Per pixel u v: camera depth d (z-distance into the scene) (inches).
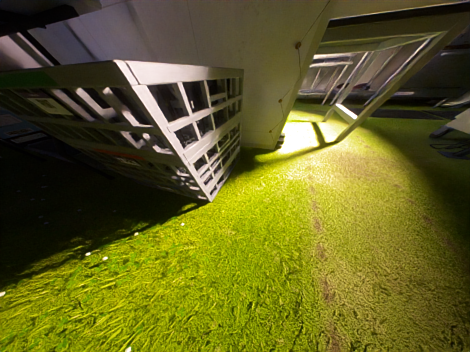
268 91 21.45
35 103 8.28
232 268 13.90
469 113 31.88
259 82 20.60
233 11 14.87
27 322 11.24
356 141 37.36
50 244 16.57
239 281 13.00
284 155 32.35
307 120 55.56
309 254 14.73
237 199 21.52
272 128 27.76
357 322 10.64
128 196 22.95
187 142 12.60
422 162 28.26
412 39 22.66
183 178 14.33
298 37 15.26
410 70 21.28
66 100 7.28
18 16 13.09
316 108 73.13
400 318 10.74
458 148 32.57
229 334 10.37
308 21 14.03
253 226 17.66
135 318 11.22
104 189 23.66
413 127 45.03
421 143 35.35
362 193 21.74
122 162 15.15
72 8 13.52
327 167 27.94
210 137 12.82
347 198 20.99
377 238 15.88
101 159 16.58
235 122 18.79
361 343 9.82
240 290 12.46
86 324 11.04
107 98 5.98
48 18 14.63
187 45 19.04
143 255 15.21
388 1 16.41
